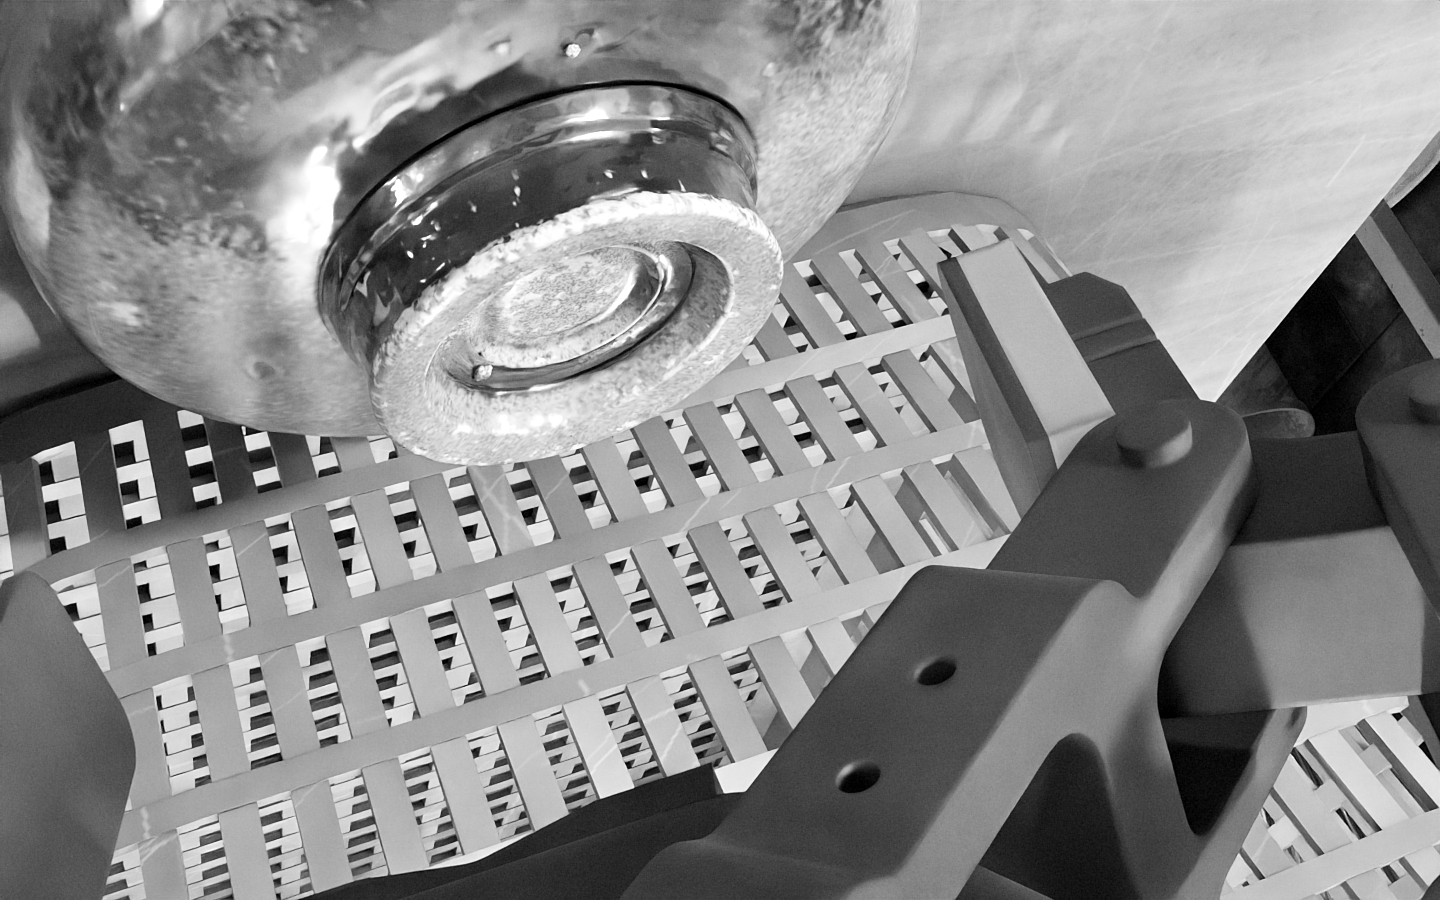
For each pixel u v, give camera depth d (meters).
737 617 0.325
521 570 0.322
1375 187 0.487
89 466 0.322
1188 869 0.130
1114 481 0.135
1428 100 0.457
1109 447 0.139
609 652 0.318
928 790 0.106
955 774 0.107
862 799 0.107
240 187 0.222
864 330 0.366
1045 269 0.391
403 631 0.313
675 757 0.308
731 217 0.234
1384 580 0.133
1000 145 0.393
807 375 0.357
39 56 0.218
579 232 0.223
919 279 0.420
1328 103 0.437
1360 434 0.131
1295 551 0.133
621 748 0.608
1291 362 2.373
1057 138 0.401
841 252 0.376
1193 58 0.395
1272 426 2.295
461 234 0.225
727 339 0.260
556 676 0.312
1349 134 0.455
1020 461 0.156
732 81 0.240
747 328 0.260
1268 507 0.136
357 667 0.308
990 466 0.352
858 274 0.407
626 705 0.577
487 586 0.320
